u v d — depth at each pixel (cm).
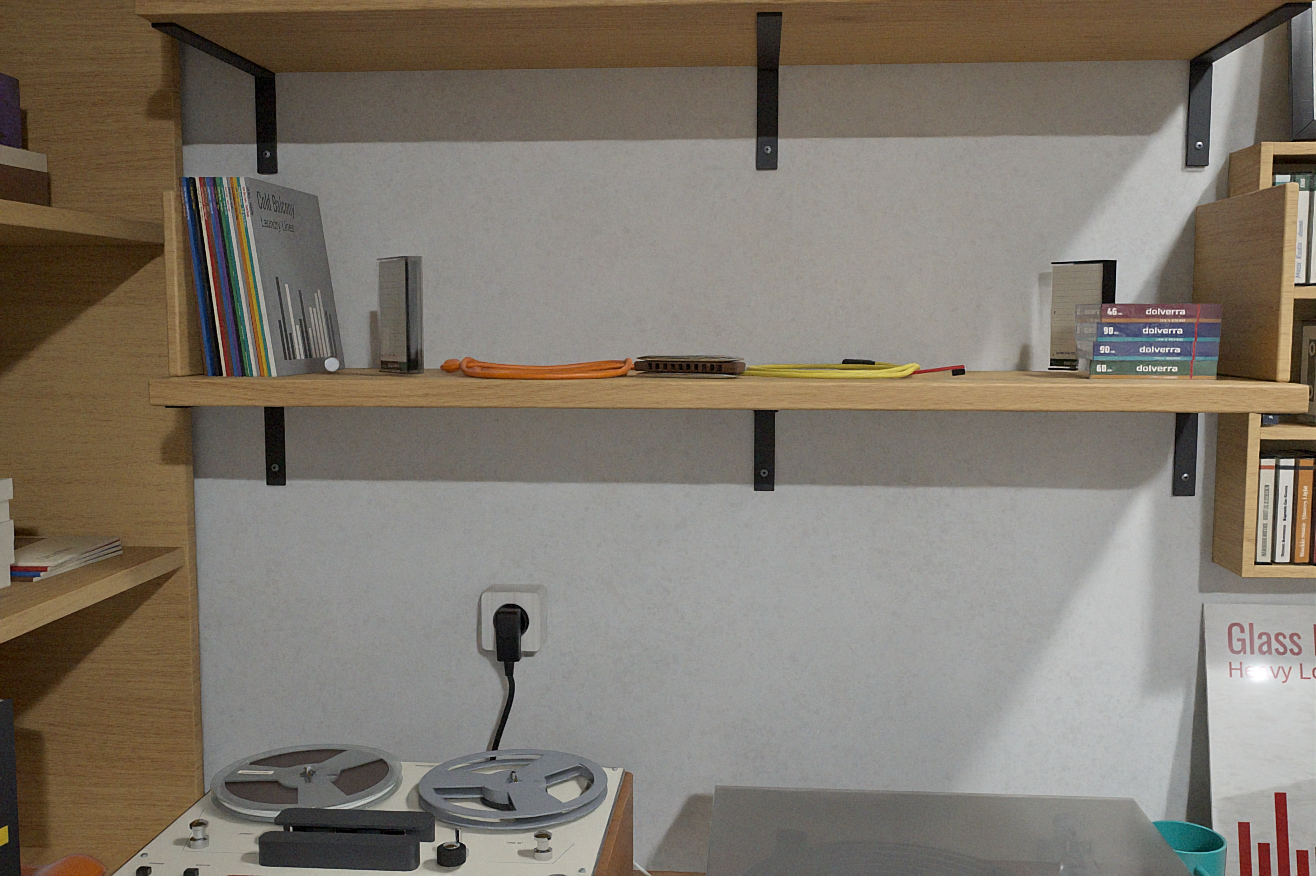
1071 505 135.0
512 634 134.9
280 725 144.2
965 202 132.9
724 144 134.3
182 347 118.0
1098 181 131.7
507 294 137.6
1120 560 135.1
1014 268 133.1
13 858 114.1
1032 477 135.0
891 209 133.6
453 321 138.3
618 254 136.2
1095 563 135.4
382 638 142.3
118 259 134.4
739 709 139.9
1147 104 130.6
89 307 135.2
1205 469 133.6
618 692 140.8
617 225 135.9
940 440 135.4
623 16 111.1
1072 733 137.3
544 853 107.2
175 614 137.7
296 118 137.6
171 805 139.8
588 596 140.0
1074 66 130.8
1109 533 135.0
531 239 136.8
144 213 133.7
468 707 142.3
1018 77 131.3
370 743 143.6
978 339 134.1
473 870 105.4
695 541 138.5
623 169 135.3
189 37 117.8
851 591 137.7
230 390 113.2
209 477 142.1
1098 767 137.4
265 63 131.8
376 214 137.9
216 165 138.7
